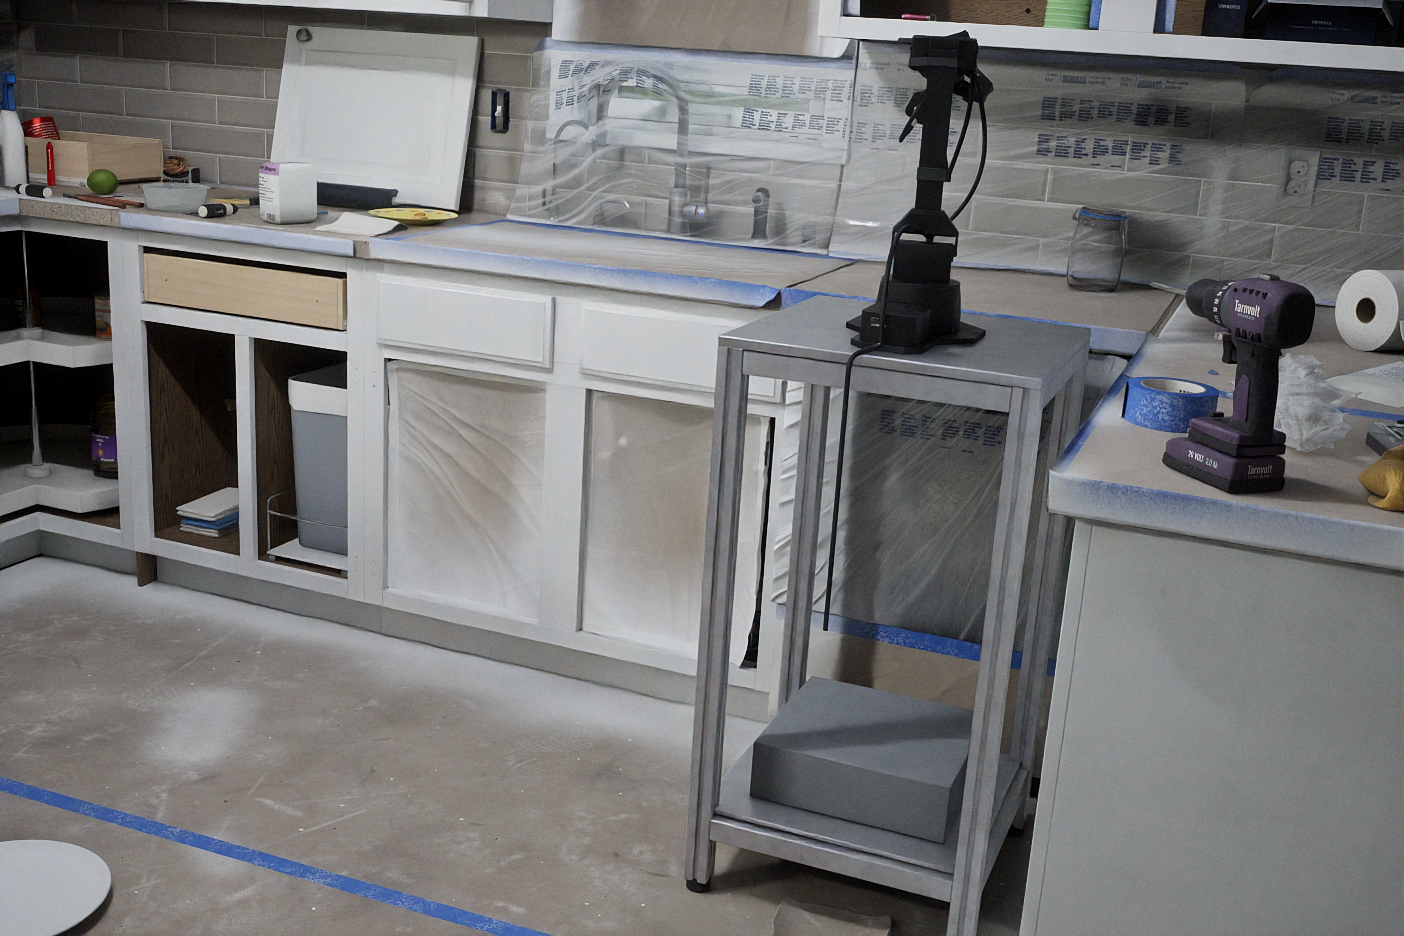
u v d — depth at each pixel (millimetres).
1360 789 1596
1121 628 1656
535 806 2710
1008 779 2598
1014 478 2107
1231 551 1591
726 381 2239
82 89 4081
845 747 2454
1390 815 1590
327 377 3546
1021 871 2591
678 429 3008
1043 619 2589
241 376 3337
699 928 2366
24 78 4153
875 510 2815
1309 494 1624
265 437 3437
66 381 4344
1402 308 2465
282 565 3437
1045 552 2567
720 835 2421
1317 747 1603
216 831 2558
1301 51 2649
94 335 3871
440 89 3610
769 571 2948
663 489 3074
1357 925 1630
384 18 3676
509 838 2596
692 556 3078
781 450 2879
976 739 2212
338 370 3583
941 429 2730
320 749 2871
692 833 2439
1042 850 1752
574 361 3007
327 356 3611
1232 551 1591
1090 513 1609
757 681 3014
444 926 2328
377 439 3235
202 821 2587
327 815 2633
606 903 2418
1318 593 1567
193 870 2437
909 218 2293
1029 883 1768
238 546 3546
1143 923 1725
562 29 3477
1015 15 3111
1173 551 1615
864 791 2398
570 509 3089
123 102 4041
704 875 2448
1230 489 1602
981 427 2690
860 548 2844
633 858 2557
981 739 2215
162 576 3657
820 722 2540
